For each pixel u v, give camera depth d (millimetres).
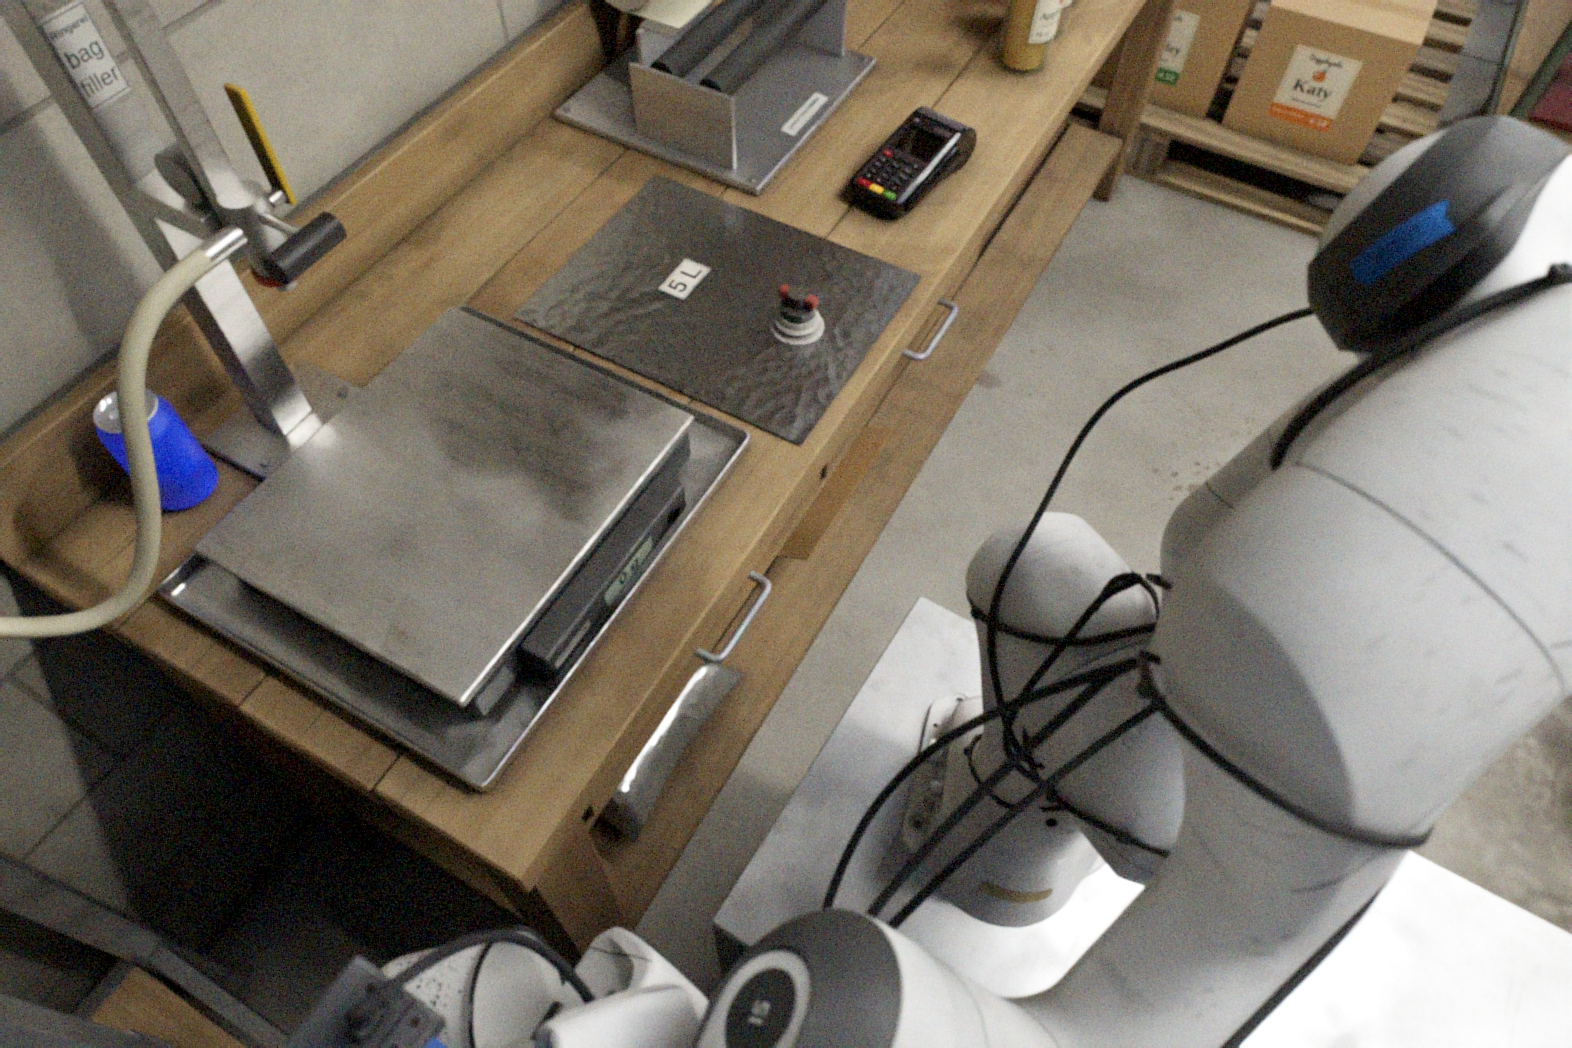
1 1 704
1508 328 320
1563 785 1726
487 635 880
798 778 1714
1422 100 2575
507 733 897
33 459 957
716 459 1071
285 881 1609
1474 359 319
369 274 1224
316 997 1516
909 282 1225
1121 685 599
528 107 1361
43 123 868
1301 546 318
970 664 1048
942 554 1968
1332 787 314
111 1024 1252
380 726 879
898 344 1189
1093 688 407
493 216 1286
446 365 1054
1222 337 2304
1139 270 2424
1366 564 304
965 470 2083
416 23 1173
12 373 934
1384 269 387
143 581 891
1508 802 1708
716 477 1057
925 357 1322
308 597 899
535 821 857
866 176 1278
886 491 1827
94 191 930
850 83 1436
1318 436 349
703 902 1600
